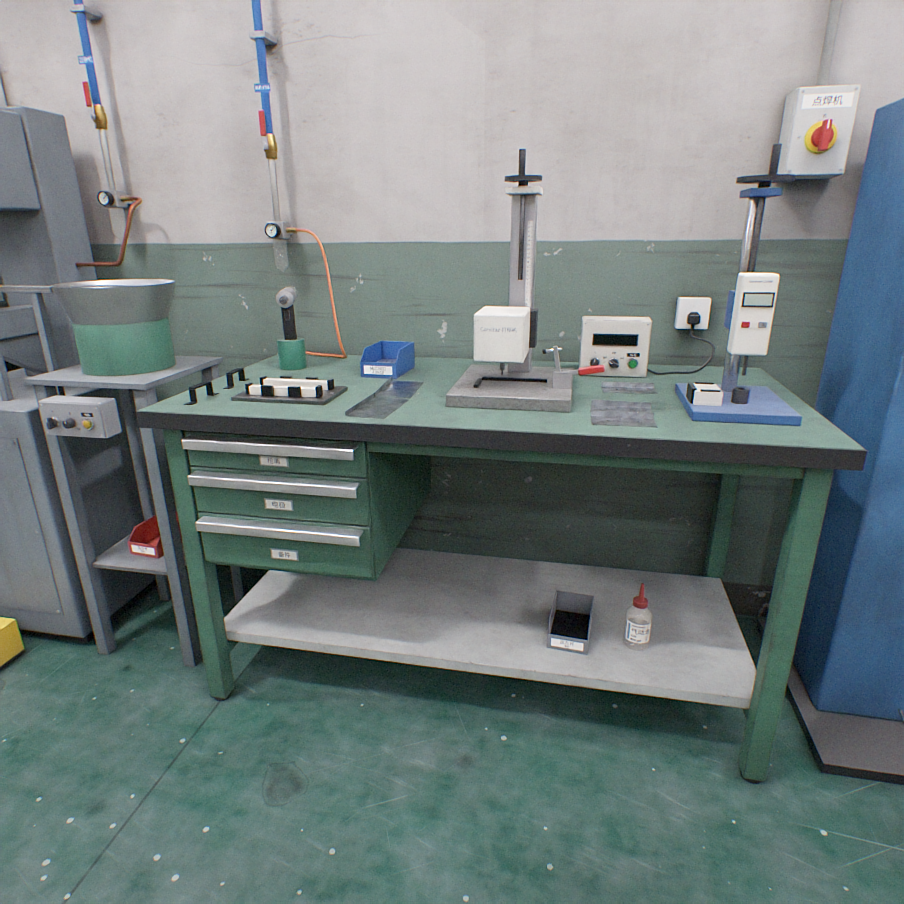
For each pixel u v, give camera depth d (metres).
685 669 1.519
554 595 1.833
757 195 1.236
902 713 1.551
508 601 1.806
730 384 1.414
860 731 1.547
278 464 1.408
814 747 1.510
